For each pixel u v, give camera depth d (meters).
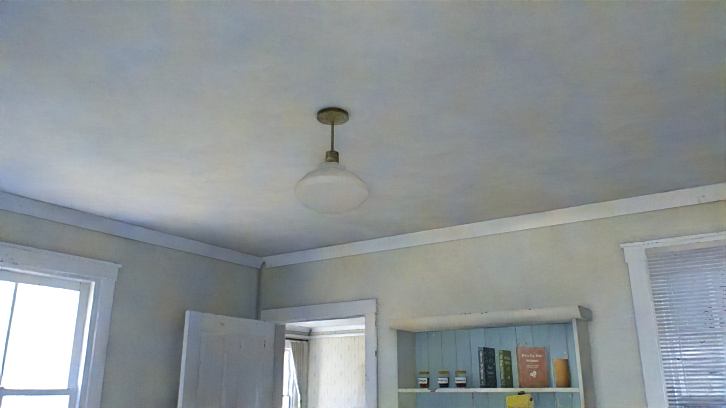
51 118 2.297
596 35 1.774
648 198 3.241
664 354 3.013
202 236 4.064
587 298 3.330
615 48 1.842
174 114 2.268
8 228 3.187
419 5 1.631
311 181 2.065
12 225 3.207
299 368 9.573
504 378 3.276
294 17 1.681
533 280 3.523
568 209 3.456
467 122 2.347
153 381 3.777
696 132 2.449
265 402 4.305
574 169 2.855
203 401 3.823
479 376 3.348
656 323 3.110
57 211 3.397
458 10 1.654
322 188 2.057
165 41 1.794
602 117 2.310
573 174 2.922
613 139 2.514
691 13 1.672
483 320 3.363
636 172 2.899
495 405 3.448
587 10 1.656
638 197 3.255
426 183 3.040
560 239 3.495
